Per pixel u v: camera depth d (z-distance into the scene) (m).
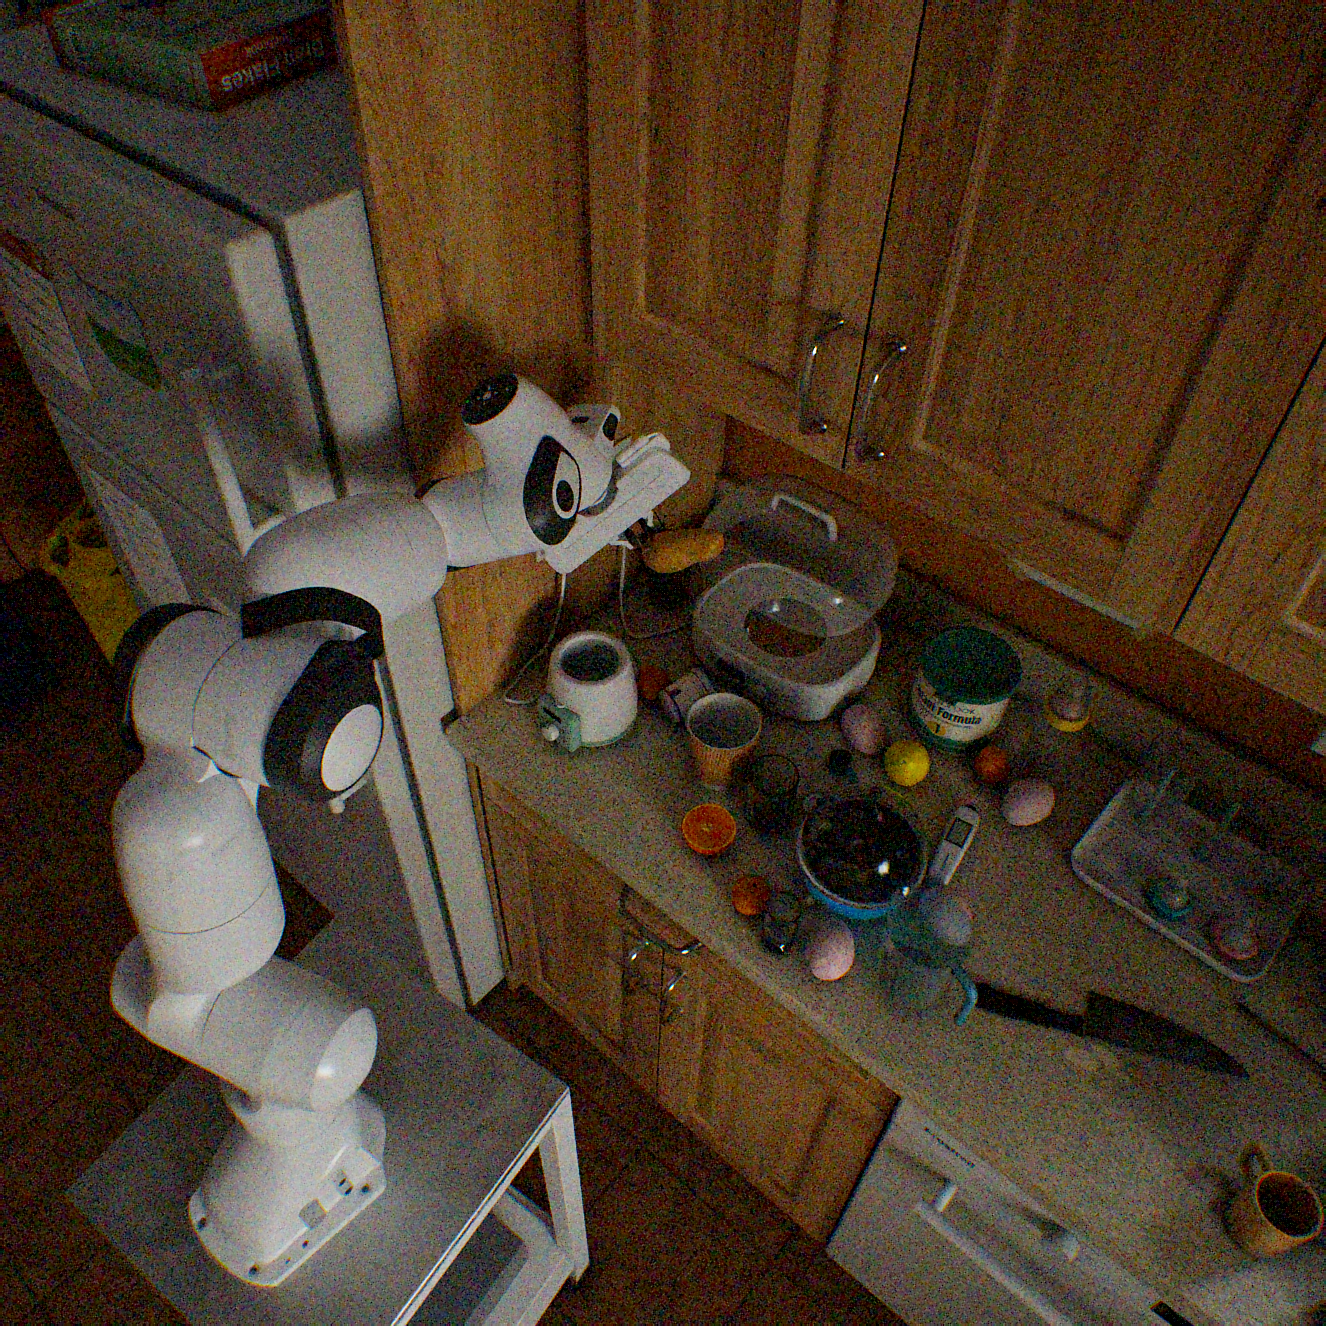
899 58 0.894
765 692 1.554
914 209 0.963
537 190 1.176
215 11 1.208
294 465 1.140
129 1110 2.075
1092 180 0.847
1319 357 0.806
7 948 2.302
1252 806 1.453
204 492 1.357
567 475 1.100
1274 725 1.383
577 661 1.554
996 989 1.306
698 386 1.279
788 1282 1.894
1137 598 1.035
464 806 1.768
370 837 1.743
